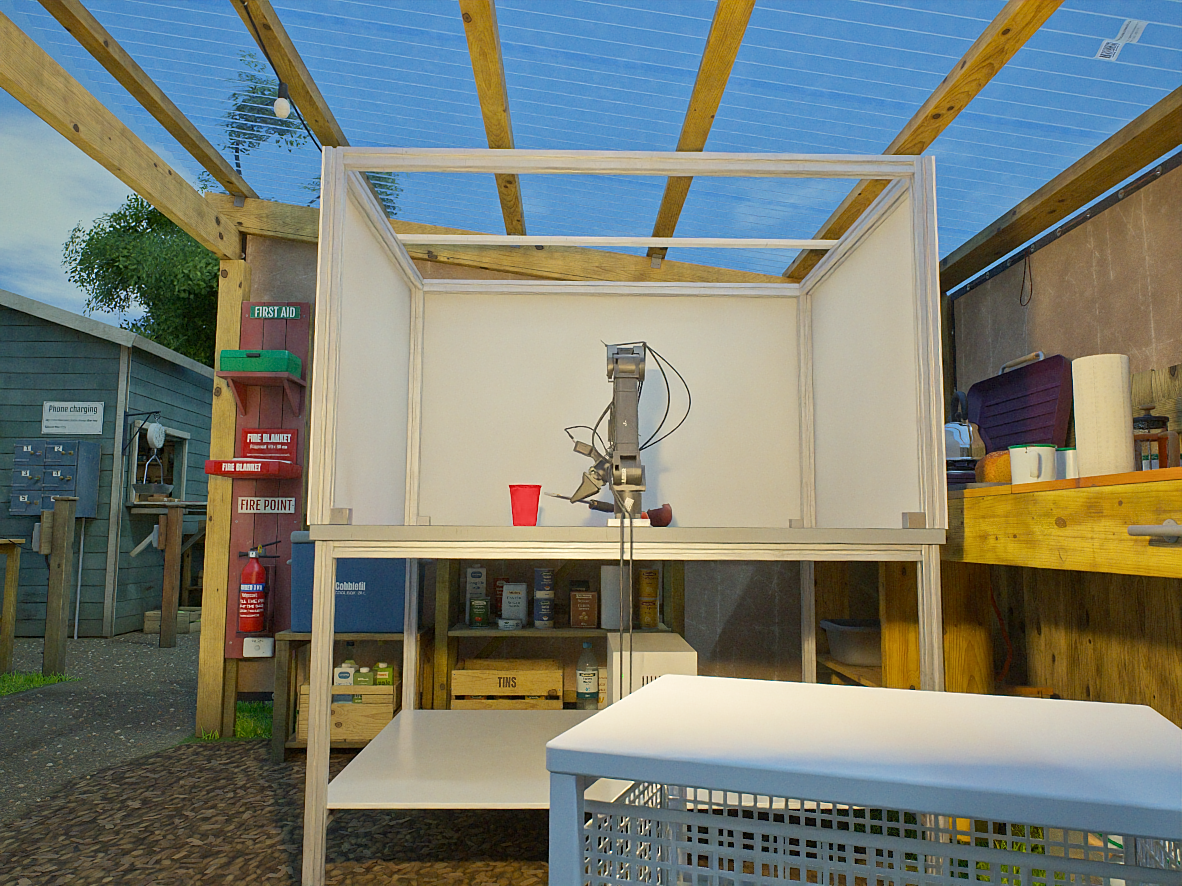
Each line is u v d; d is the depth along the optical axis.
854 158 1.906
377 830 2.282
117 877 1.963
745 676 3.469
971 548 1.920
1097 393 1.554
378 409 2.411
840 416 2.560
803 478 2.830
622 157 1.897
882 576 2.587
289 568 3.356
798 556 1.822
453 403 2.873
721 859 2.095
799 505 2.861
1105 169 2.354
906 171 1.905
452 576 3.373
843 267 2.544
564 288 2.880
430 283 2.874
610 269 3.573
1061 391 2.550
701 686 0.827
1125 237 2.475
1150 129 2.120
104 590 6.249
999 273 3.198
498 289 2.875
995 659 3.131
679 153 1.899
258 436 3.398
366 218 2.210
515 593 3.249
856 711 0.716
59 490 6.028
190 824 2.318
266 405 3.419
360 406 2.211
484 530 1.804
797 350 2.913
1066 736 0.632
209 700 3.299
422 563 3.102
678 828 0.860
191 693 4.169
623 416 1.927
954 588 2.574
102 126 2.512
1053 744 0.607
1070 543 1.542
